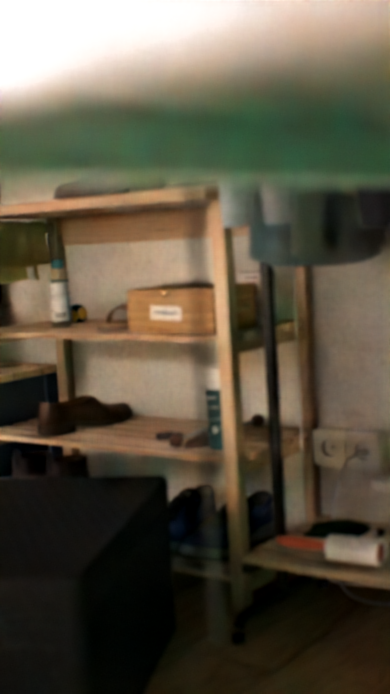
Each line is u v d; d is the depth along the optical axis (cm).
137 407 261.2
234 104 54.8
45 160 48.2
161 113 55.2
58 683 144.3
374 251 198.4
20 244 255.0
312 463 227.6
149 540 182.3
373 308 217.8
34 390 270.1
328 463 224.0
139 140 53.7
